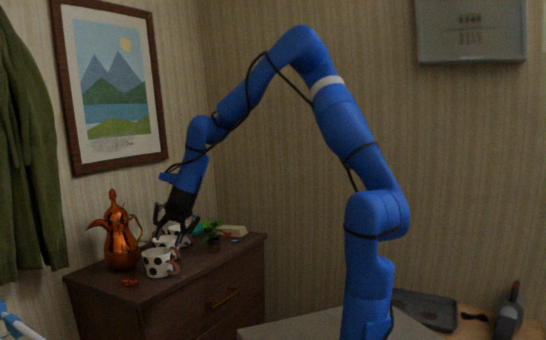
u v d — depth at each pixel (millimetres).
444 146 958
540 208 800
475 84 815
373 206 504
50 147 849
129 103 1190
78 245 1163
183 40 1340
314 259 1469
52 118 827
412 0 832
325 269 1448
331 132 581
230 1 1250
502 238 916
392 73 982
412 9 845
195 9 1354
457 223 1013
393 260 1226
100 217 1212
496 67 751
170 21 1262
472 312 1014
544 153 741
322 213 1369
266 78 686
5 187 781
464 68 819
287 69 1229
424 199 1069
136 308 889
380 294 556
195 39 1394
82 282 1054
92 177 1153
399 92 992
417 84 941
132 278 1038
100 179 1180
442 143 959
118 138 1186
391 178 531
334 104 573
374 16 935
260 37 1241
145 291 936
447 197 1010
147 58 1205
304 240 1471
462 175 949
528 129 752
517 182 829
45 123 817
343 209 1300
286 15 1134
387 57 969
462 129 897
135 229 1349
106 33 1046
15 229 856
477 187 927
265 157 1452
